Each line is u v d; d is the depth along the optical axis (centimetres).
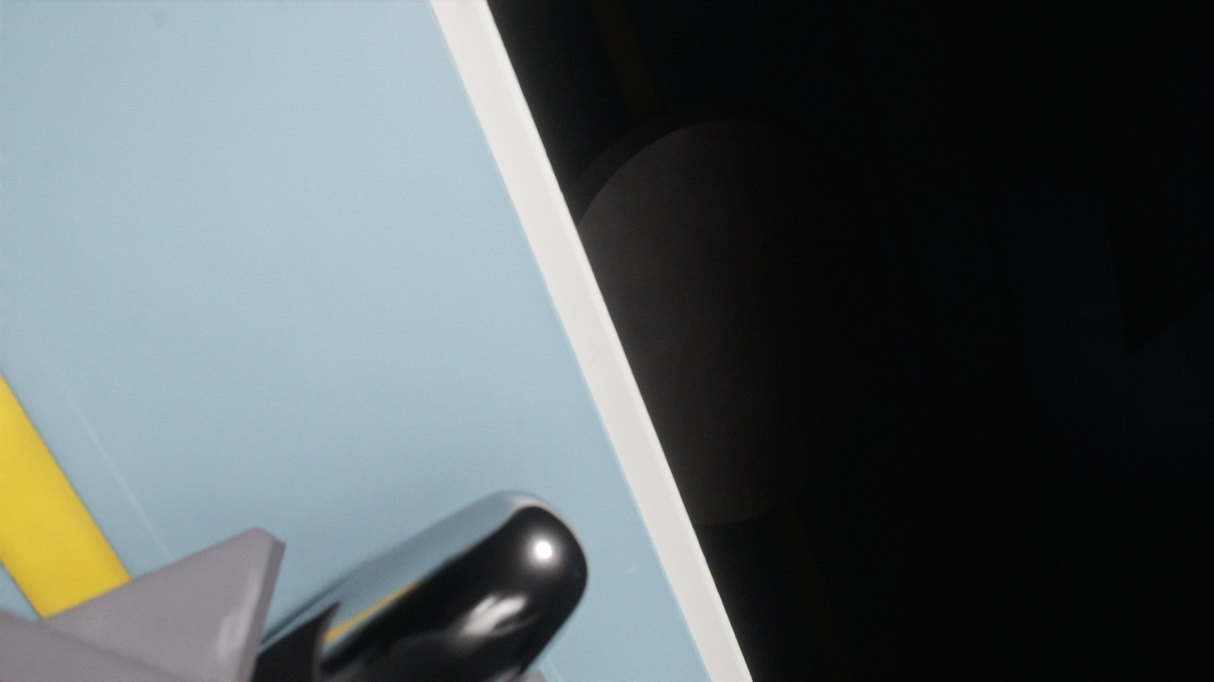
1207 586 182.8
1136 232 150.2
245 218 9.8
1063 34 133.9
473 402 11.5
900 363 123.9
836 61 111.3
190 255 9.6
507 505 9.5
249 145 9.8
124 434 9.5
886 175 118.0
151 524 9.7
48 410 9.1
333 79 10.1
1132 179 147.7
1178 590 176.0
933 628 135.6
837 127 112.7
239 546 9.1
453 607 8.6
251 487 10.2
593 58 94.5
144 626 7.2
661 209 45.3
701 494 49.0
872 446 123.1
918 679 135.5
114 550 9.5
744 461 50.1
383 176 10.5
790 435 51.6
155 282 9.4
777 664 119.5
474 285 11.3
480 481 11.7
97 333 9.2
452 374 11.3
